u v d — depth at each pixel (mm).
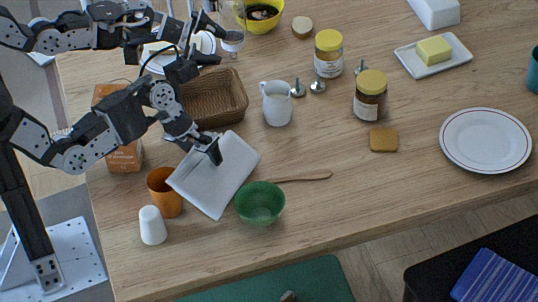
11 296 2075
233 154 1889
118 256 1810
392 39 2223
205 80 2090
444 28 2243
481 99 2067
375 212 1857
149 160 1984
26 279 2092
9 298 2072
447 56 2141
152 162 1980
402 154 1962
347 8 2314
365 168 1940
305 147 1990
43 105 3190
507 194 1905
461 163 1913
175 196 1816
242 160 1889
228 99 2093
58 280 2090
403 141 1989
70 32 1829
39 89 3248
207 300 2076
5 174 1830
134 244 1828
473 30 2233
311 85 2105
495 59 2157
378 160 1954
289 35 2251
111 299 2069
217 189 1801
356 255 2696
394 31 2244
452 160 1917
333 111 2062
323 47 2060
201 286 1856
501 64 2144
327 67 2100
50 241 2109
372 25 2263
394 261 2675
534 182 1905
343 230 1829
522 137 1958
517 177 1903
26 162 3015
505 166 1903
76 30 1833
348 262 2680
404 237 2733
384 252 2699
